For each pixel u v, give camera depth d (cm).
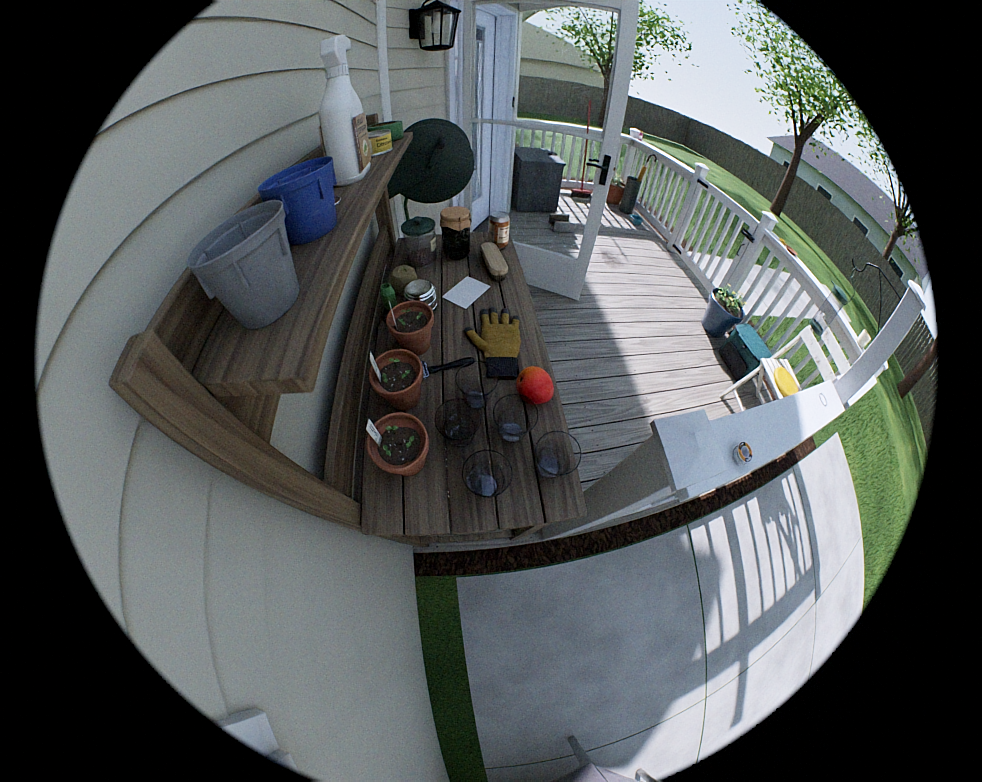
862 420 133.1
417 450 47.9
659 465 39.5
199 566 14.5
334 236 28.3
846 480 104.0
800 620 53.0
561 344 183.0
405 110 103.1
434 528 46.8
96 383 7.7
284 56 22.3
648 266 243.7
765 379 169.7
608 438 145.9
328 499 36.7
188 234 18.3
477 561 110.3
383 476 52.0
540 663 79.9
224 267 14.0
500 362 66.6
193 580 12.8
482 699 68.1
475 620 93.6
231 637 13.3
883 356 30.6
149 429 13.8
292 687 16.4
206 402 16.7
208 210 20.7
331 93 27.0
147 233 12.4
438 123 95.9
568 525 82.8
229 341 19.3
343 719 19.9
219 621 13.2
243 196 26.8
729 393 162.2
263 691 11.3
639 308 207.1
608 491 57.0
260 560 24.8
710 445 34.3
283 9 13.5
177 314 15.1
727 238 318.6
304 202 23.8
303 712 14.0
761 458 44.6
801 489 112.8
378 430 49.3
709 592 89.9
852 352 78.7
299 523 37.2
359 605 49.2
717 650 66.1
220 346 18.9
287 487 27.1
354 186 38.1
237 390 17.8
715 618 79.4
